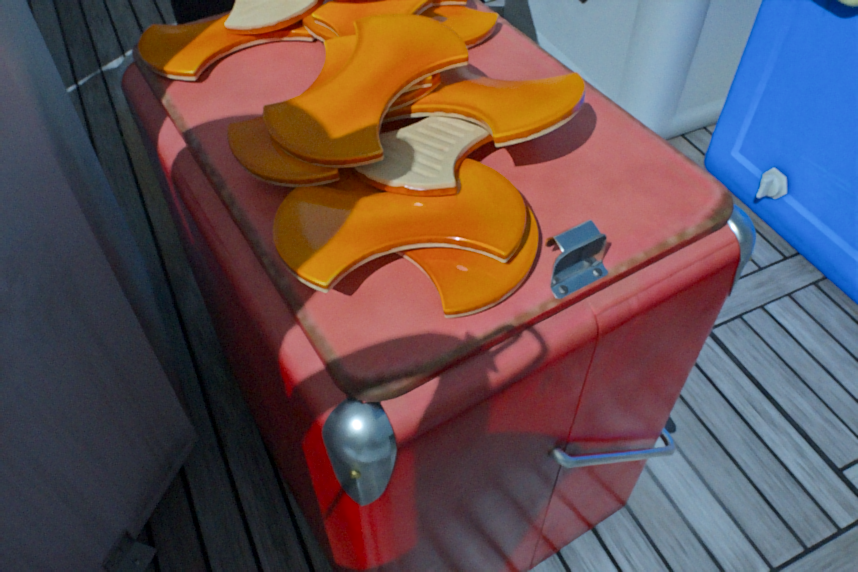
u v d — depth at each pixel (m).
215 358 0.949
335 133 0.440
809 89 0.966
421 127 0.481
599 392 0.513
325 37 0.563
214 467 0.846
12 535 0.598
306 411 0.418
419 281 0.422
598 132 0.518
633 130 0.524
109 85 1.361
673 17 1.056
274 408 0.563
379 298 0.415
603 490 0.706
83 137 0.810
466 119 0.477
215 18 0.630
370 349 0.393
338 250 0.399
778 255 1.077
